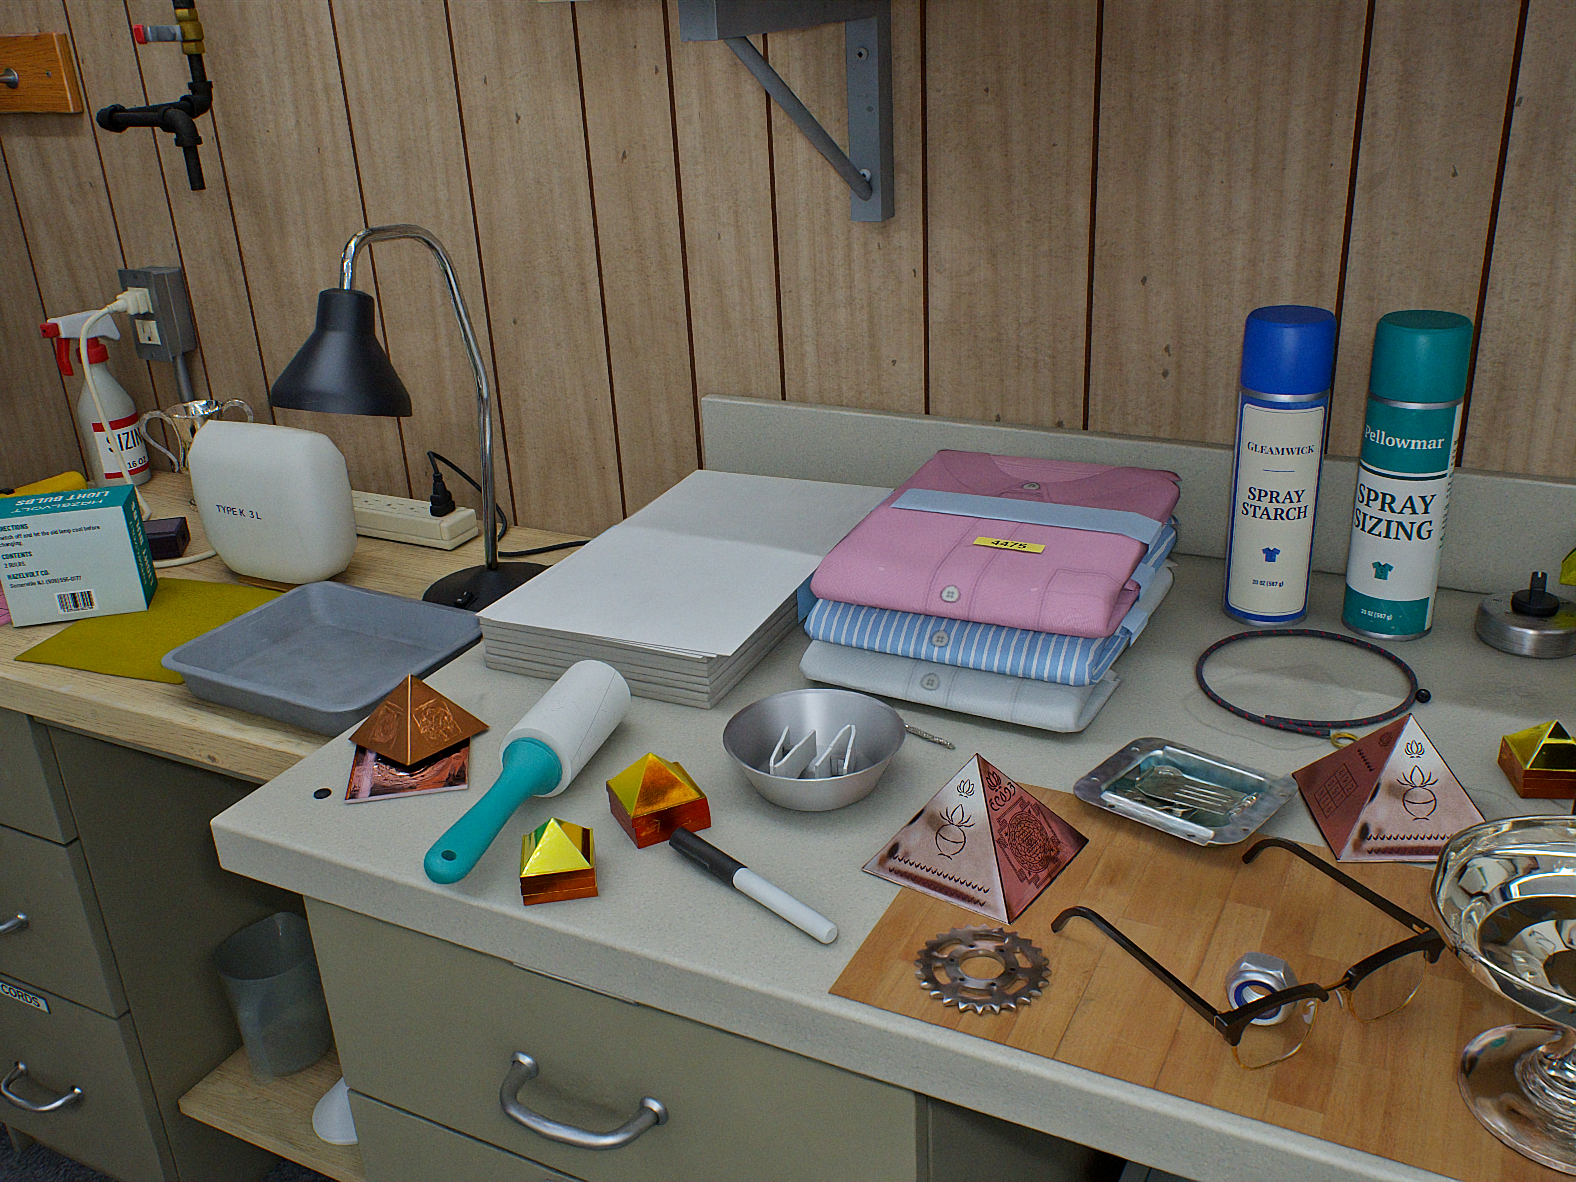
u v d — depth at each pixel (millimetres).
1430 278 1115
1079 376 1276
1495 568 1152
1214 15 1114
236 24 1563
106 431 1722
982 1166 939
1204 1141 672
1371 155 1101
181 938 1647
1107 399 1272
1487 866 682
